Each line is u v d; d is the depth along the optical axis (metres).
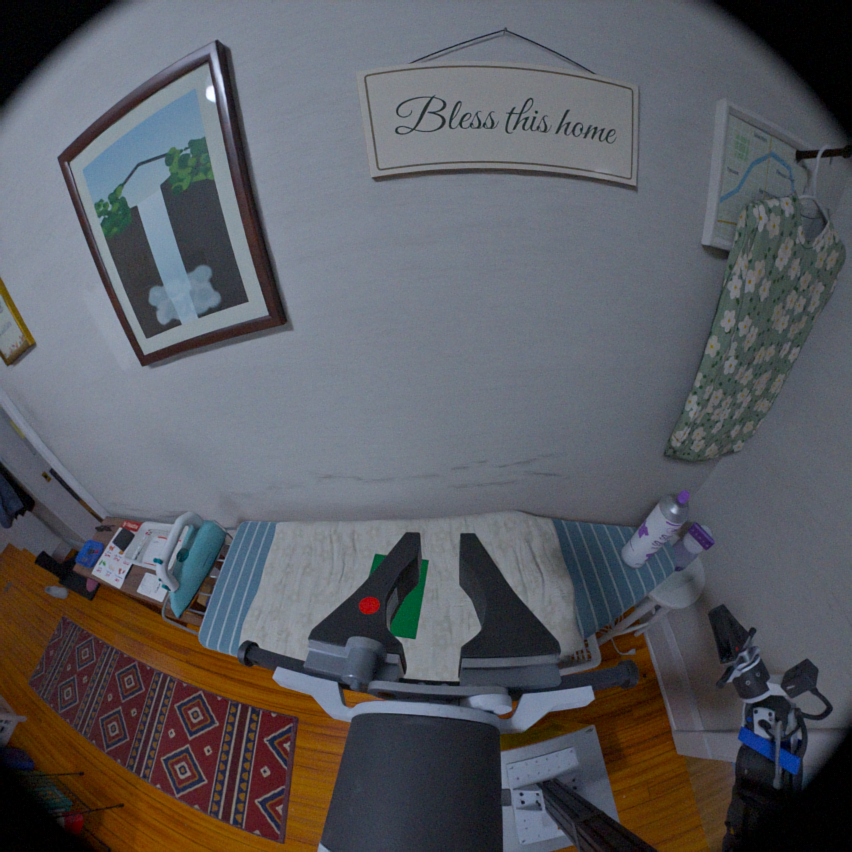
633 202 0.283
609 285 0.378
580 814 0.214
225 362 0.474
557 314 0.420
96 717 0.622
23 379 0.437
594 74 0.165
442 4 0.128
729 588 0.553
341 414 0.557
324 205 0.318
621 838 0.127
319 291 0.402
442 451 0.620
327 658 0.095
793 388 0.370
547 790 0.349
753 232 0.212
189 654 1.052
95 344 0.413
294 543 0.655
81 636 0.967
